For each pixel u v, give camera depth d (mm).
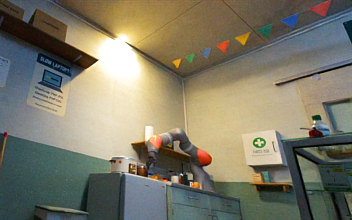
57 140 2123
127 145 2598
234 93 2927
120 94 2770
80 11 2702
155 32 2863
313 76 2270
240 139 2703
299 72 2416
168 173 2809
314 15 2346
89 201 2046
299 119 2298
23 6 2337
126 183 1744
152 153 2210
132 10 2589
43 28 2101
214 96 3146
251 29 2622
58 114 2206
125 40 3074
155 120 3002
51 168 2013
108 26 2872
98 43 2808
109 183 1891
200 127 3182
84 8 2652
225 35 2758
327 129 977
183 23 2669
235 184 2604
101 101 2566
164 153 2814
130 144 2628
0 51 2056
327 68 2195
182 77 3686
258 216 2339
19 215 1761
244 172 2564
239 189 2555
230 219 2335
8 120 1921
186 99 3521
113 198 1797
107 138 2463
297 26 2500
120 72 2884
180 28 2747
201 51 2849
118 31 2932
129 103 2815
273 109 2513
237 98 2876
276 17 2428
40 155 1990
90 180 2130
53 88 2257
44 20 2134
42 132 2062
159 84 3282
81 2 2577
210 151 2961
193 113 3343
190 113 3385
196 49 3058
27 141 1961
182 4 2429
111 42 2951
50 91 2228
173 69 3554
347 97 2028
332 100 2103
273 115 2496
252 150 2458
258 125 2589
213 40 2862
